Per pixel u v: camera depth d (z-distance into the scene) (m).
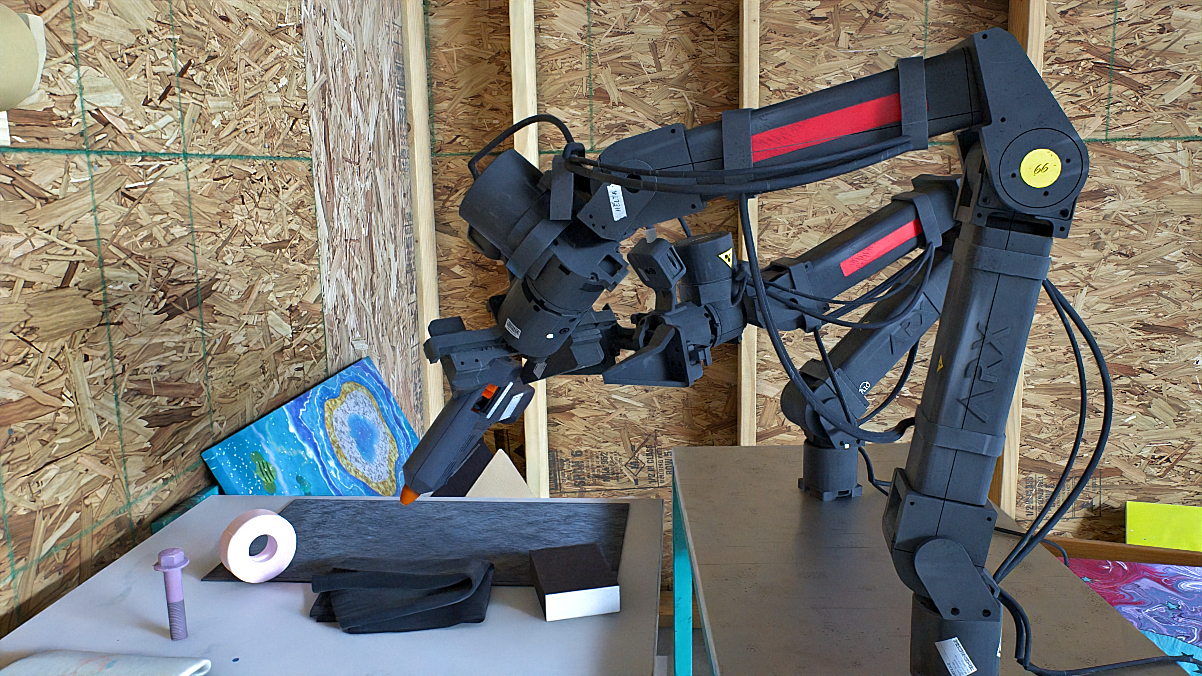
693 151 0.616
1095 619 0.757
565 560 0.903
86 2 1.043
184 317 1.245
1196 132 2.249
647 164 0.614
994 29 0.559
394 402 1.926
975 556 0.629
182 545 1.033
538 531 1.048
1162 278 2.316
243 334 1.411
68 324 1.010
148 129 1.163
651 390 2.472
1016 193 0.574
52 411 0.984
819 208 2.353
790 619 0.768
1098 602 0.786
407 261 2.250
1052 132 0.564
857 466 1.054
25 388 0.944
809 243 2.370
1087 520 2.440
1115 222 2.301
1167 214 2.288
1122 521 2.434
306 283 1.648
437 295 2.460
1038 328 2.362
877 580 0.837
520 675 0.751
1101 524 2.439
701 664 2.255
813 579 0.841
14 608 0.927
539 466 2.388
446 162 2.408
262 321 1.475
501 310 0.713
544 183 0.640
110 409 1.083
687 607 1.271
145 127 1.157
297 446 1.491
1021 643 0.678
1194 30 2.209
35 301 0.959
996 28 0.559
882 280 2.372
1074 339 0.671
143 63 1.153
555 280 0.648
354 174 1.891
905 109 0.584
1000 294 0.601
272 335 1.511
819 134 0.602
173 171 1.220
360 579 0.877
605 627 0.827
